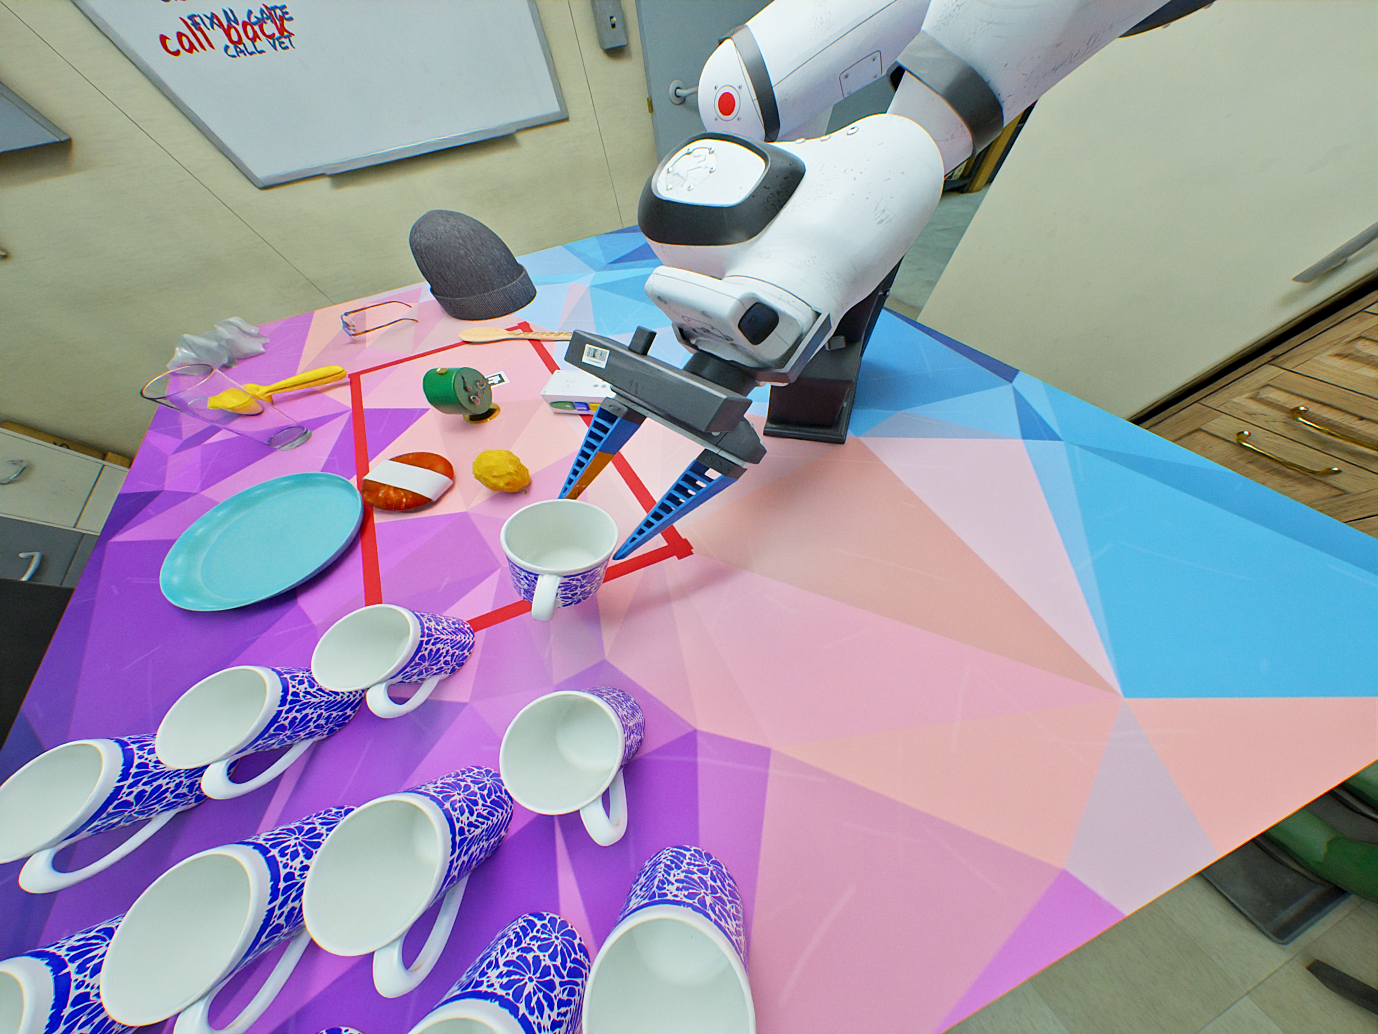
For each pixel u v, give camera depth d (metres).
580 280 0.889
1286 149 0.608
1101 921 0.248
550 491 0.515
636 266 0.901
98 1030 0.232
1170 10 0.269
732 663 0.363
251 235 1.245
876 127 0.209
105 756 0.289
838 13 0.356
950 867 0.269
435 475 0.508
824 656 0.358
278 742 0.316
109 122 0.974
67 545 1.126
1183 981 0.684
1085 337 0.955
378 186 1.266
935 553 0.406
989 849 0.272
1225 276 0.727
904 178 0.207
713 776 0.314
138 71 0.932
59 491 1.235
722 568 0.422
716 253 0.248
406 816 0.301
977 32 0.216
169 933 0.244
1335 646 0.321
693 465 0.267
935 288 1.194
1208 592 0.356
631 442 0.554
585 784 0.281
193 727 0.312
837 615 0.379
